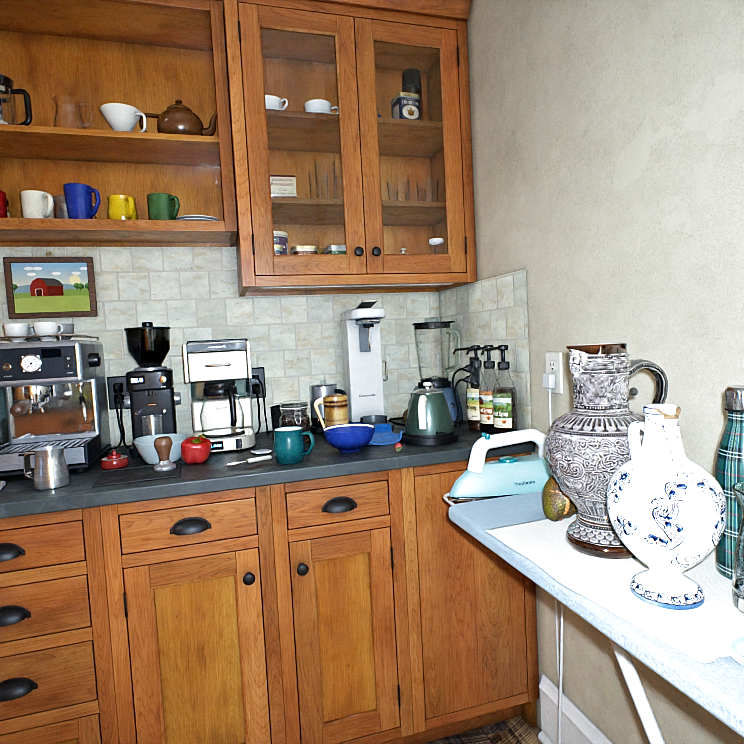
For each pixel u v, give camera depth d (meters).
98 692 1.253
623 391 0.804
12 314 1.690
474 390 1.724
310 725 1.406
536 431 1.227
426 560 1.484
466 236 1.793
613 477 0.695
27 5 1.548
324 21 1.632
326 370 2.005
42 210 1.553
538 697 1.610
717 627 0.605
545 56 1.381
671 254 1.042
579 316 1.319
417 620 1.483
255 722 1.364
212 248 1.869
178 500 1.287
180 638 1.310
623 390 0.804
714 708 0.502
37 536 1.203
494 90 1.633
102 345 1.696
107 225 1.536
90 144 1.603
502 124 1.602
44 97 1.700
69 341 1.423
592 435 0.778
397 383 2.089
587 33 1.226
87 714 1.248
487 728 1.635
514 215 1.571
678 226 1.022
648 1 1.055
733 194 0.911
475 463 1.180
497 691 1.567
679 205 1.017
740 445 0.695
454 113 1.768
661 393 0.868
